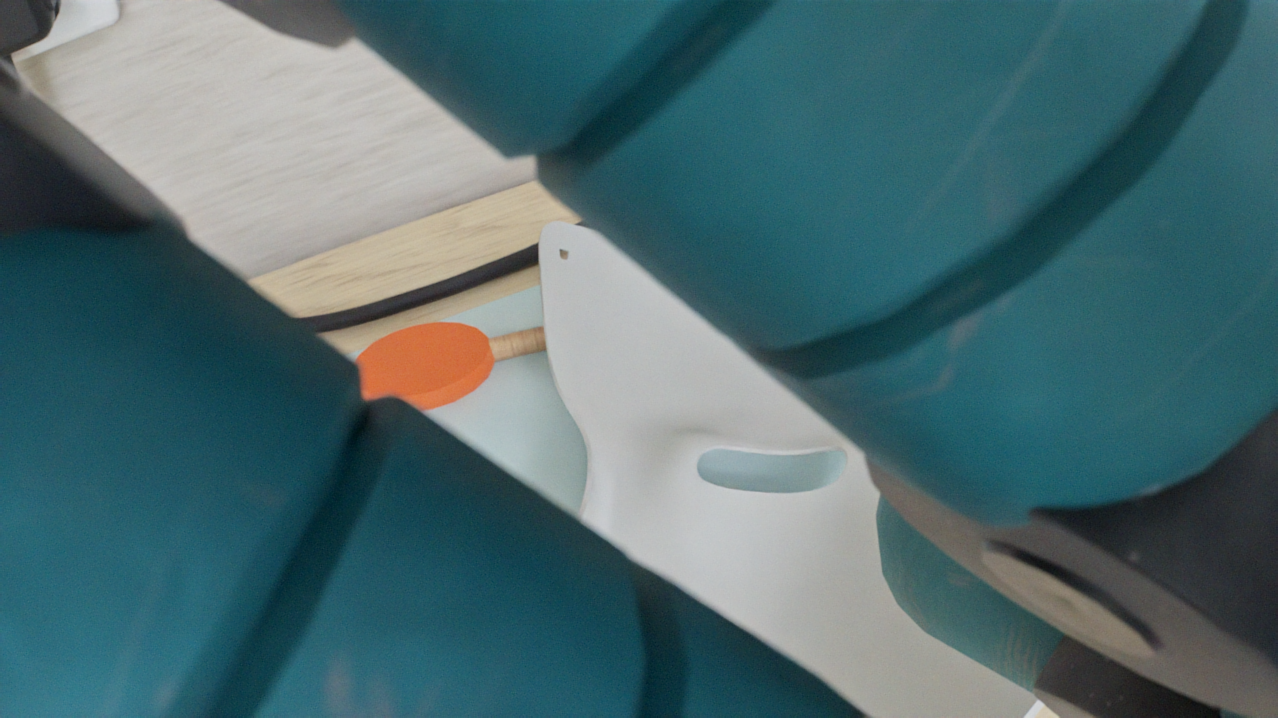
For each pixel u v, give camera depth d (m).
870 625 0.194
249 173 0.308
